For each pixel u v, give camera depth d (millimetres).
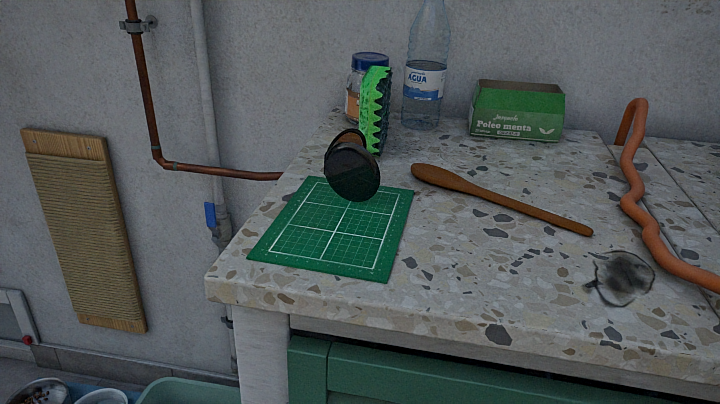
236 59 873
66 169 1024
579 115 812
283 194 570
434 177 594
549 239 511
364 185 535
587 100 798
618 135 775
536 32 765
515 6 753
